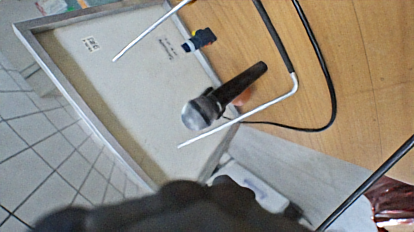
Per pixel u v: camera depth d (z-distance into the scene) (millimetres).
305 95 260
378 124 181
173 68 403
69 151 3571
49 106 3946
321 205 2252
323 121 259
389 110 161
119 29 323
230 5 265
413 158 165
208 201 51
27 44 203
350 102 198
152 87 352
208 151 423
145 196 51
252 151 3398
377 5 120
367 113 186
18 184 1967
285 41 227
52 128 3509
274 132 426
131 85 319
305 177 2164
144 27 368
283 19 206
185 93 412
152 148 322
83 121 5353
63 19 237
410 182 183
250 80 283
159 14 408
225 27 317
